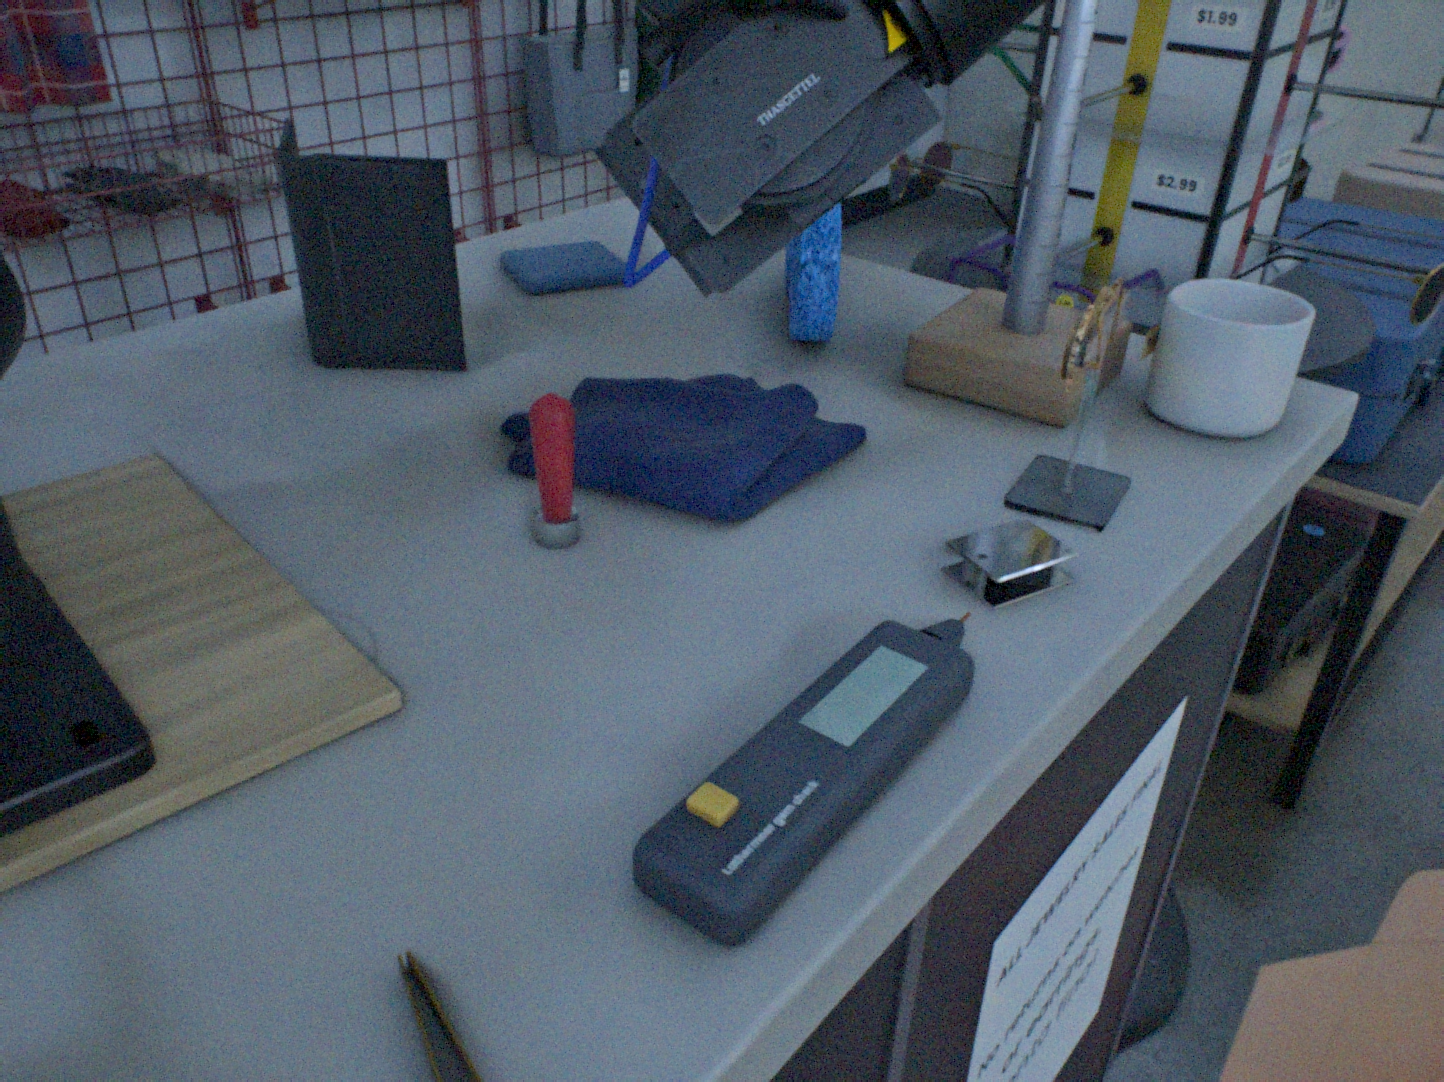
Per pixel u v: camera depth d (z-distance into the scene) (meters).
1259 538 0.645
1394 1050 1.117
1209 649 0.651
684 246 0.404
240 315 0.682
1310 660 1.758
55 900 0.321
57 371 0.609
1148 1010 1.342
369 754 0.372
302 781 0.362
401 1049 0.286
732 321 0.699
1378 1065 1.127
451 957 0.308
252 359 0.630
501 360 0.640
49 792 0.333
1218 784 1.692
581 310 0.707
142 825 0.342
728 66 0.334
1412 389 1.457
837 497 0.522
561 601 0.447
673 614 0.442
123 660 0.396
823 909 0.325
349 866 0.333
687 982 0.304
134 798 0.342
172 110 2.077
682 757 0.375
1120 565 0.480
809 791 0.335
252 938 0.312
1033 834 0.497
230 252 2.295
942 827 0.353
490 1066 0.282
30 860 0.323
